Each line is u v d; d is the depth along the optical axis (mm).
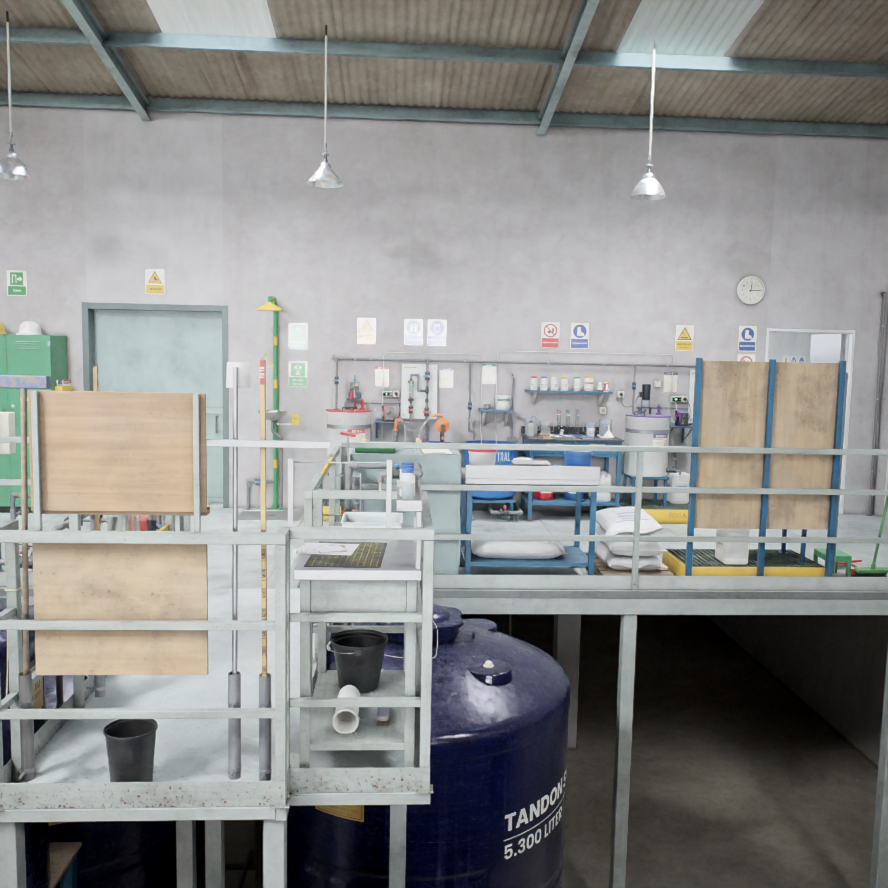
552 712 4918
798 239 9508
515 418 9533
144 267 9135
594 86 8614
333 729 3625
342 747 3497
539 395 9521
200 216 9114
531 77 8457
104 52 7602
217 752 3767
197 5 7270
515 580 6451
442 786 4551
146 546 3244
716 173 9381
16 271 9060
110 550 3238
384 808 4559
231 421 9355
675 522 9091
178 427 3205
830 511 6598
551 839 5040
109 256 9102
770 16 7330
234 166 9081
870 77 8079
